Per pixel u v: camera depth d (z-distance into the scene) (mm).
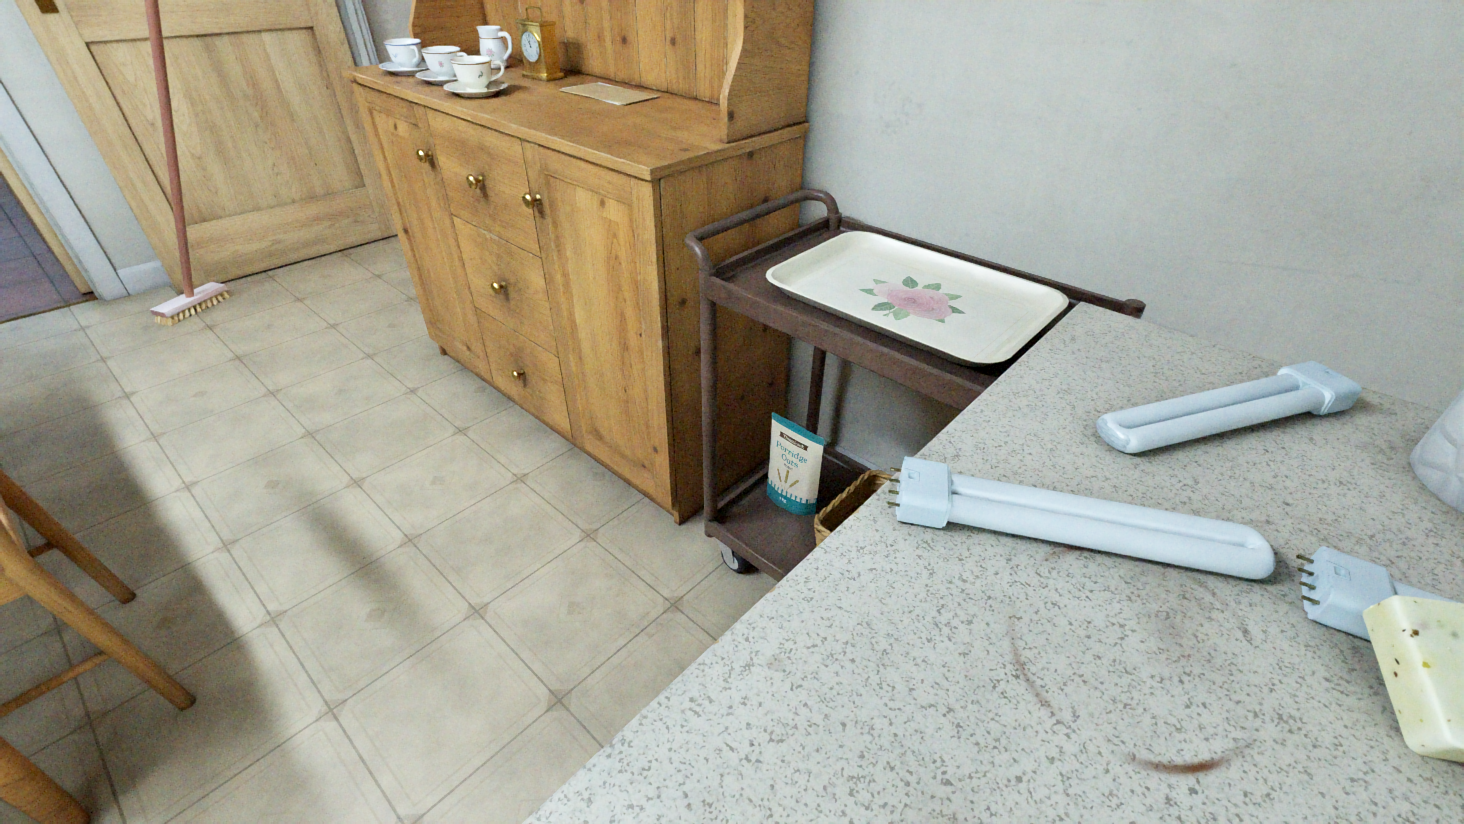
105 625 1098
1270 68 878
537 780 1157
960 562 388
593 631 1397
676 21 1456
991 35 1081
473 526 1634
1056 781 290
